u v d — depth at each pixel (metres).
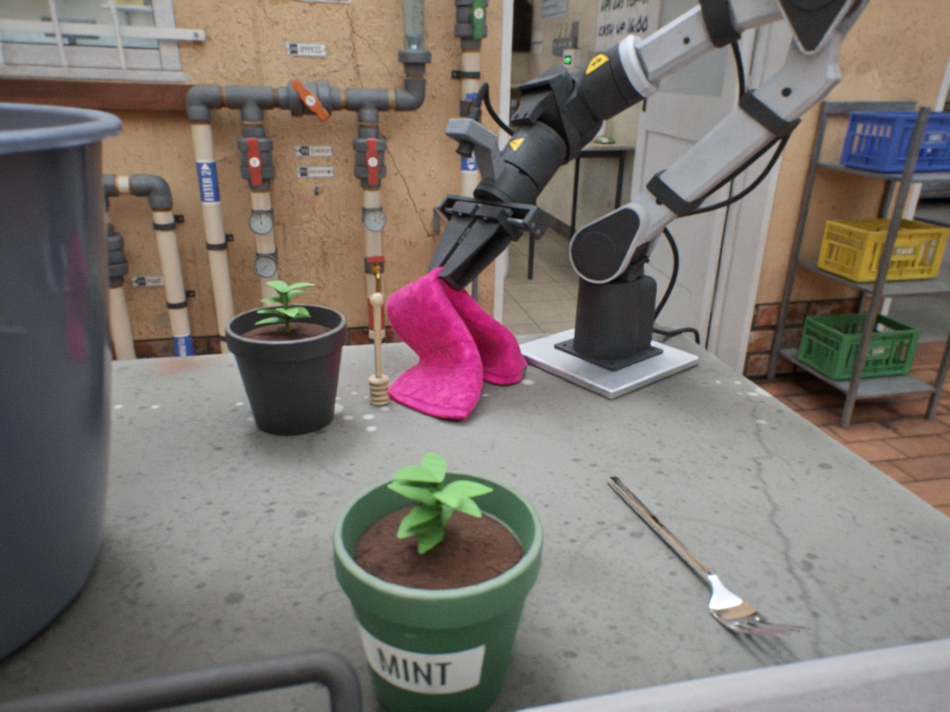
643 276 0.769
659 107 3.218
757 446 0.620
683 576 0.458
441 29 2.041
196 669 0.261
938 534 0.508
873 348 2.429
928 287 2.291
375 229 2.030
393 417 0.658
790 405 2.542
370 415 0.661
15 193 0.305
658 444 0.620
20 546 0.357
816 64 0.579
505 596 0.312
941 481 2.089
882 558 0.481
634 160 3.904
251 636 0.404
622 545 0.486
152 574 0.452
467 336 0.674
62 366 0.352
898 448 2.267
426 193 2.206
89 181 0.357
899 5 2.326
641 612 0.427
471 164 2.084
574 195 4.607
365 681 0.376
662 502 0.536
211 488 0.543
